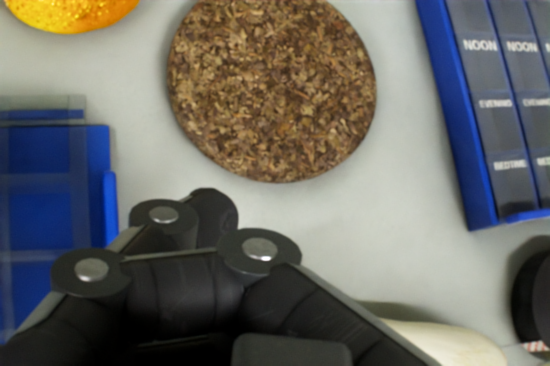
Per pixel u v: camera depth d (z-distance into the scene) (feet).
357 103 1.113
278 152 1.041
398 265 1.120
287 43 1.093
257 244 0.441
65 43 1.011
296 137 1.060
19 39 0.986
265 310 0.402
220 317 0.414
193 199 0.633
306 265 1.064
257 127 1.039
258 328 0.404
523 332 1.154
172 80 1.015
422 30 1.256
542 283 1.142
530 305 1.127
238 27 1.070
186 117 1.007
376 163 1.150
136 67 1.043
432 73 1.239
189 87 1.017
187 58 1.026
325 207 1.098
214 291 0.411
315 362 0.244
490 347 0.986
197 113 1.011
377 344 0.365
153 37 1.064
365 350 0.364
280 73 1.076
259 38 1.080
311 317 0.385
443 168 1.197
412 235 1.143
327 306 0.389
